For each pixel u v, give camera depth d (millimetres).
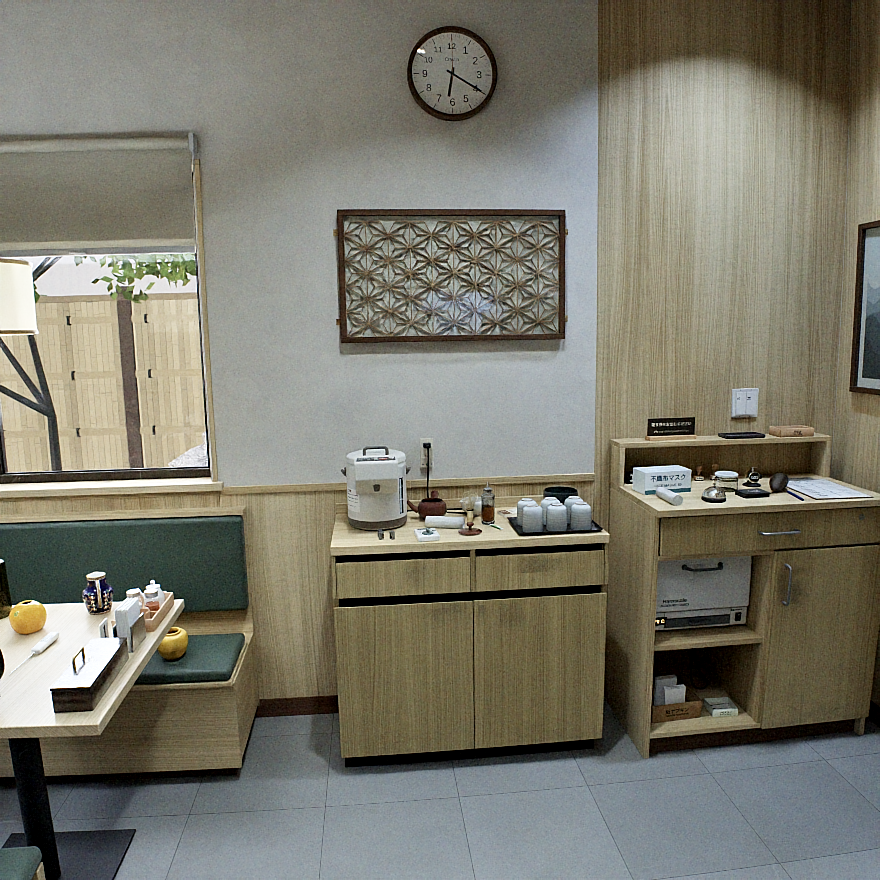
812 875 1919
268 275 2590
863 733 2612
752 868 1961
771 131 2691
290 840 2129
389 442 2731
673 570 2513
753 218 2737
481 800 2312
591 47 2577
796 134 2703
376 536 2418
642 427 2823
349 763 2504
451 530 2476
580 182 2651
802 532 2423
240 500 2706
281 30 2462
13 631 1980
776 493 2547
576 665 2461
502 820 2210
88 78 2420
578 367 2760
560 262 2659
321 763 2530
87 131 2448
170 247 2512
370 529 2472
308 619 2806
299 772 2477
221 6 2429
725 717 2594
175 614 2130
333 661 2844
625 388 2791
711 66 2630
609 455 2827
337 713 2874
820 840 2057
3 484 2686
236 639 2566
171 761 2380
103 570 2609
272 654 2814
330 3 2464
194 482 2678
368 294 2626
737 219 2732
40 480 2715
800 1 2624
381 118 2544
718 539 2394
